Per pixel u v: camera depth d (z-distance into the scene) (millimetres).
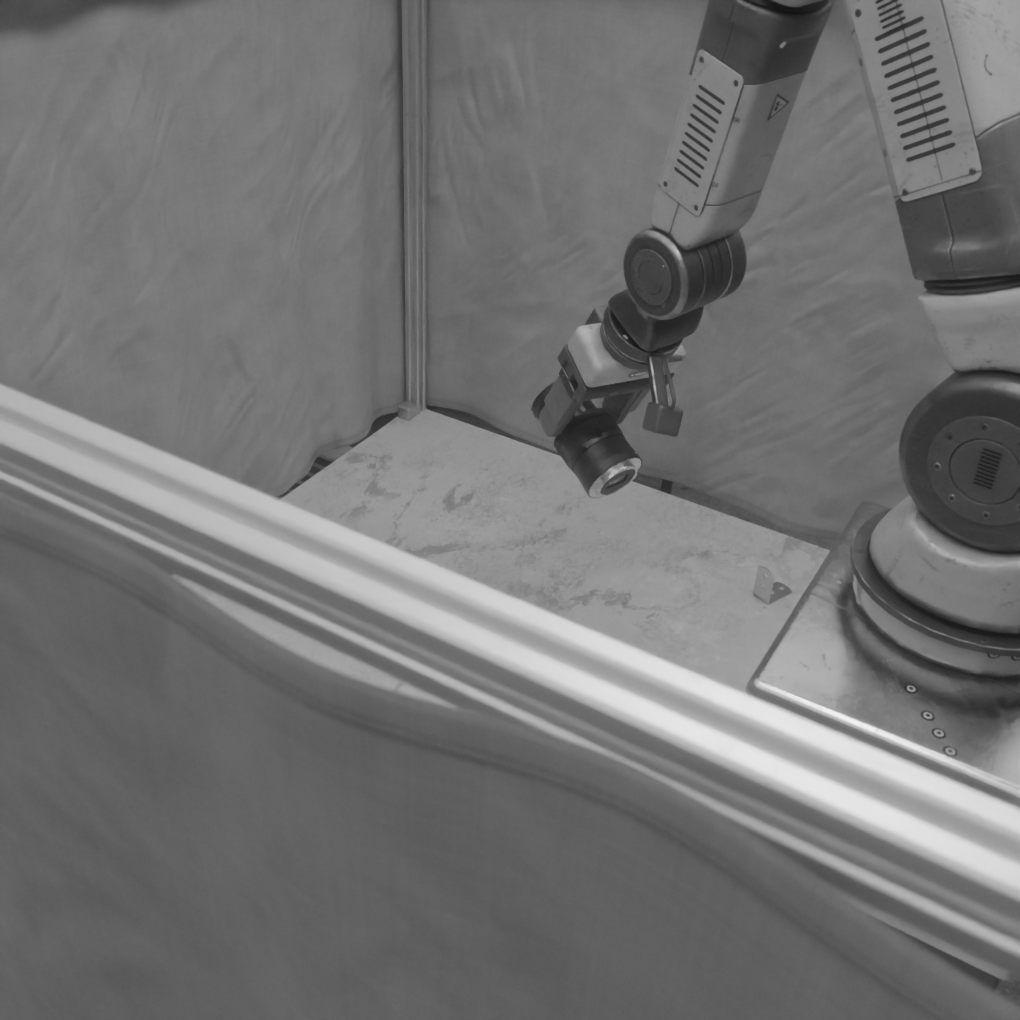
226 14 1011
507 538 1254
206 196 1074
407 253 1348
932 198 665
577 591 1182
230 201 1096
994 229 643
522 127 1234
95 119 929
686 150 805
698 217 821
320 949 285
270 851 277
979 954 200
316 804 252
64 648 290
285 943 297
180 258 1072
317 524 266
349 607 248
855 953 189
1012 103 634
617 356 955
